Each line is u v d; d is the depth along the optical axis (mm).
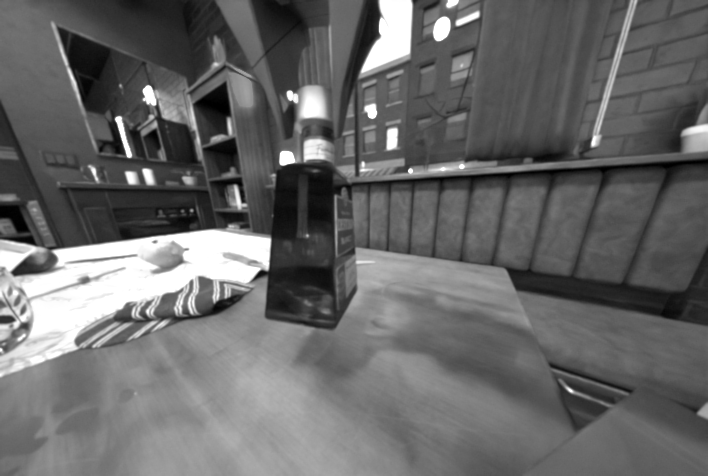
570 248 852
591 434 87
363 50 146
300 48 157
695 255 688
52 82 1505
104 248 599
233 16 107
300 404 136
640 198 721
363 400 138
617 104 762
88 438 118
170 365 170
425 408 132
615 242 779
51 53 1487
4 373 164
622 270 788
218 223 2141
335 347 187
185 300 248
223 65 1436
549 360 566
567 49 726
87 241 1717
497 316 231
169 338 203
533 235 910
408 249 1265
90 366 170
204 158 1958
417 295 283
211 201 2072
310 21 161
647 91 720
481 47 864
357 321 226
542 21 746
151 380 156
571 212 824
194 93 1762
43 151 1505
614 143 787
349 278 173
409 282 326
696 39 649
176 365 170
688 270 703
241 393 144
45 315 246
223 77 1496
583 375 546
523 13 760
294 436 118
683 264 705
